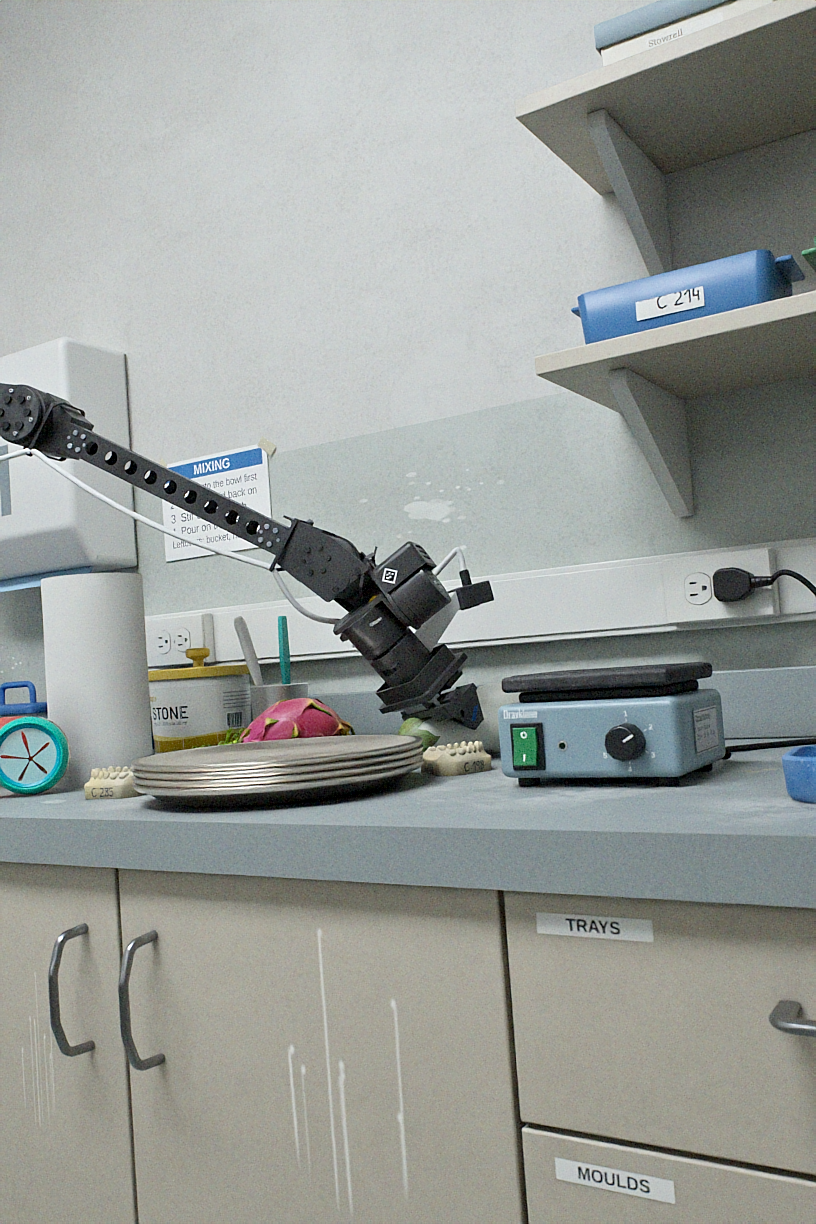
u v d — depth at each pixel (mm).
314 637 1430
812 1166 572
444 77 1361
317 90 1469
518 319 1304
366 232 1424
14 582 1687
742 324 933
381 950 720
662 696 807
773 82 1019
